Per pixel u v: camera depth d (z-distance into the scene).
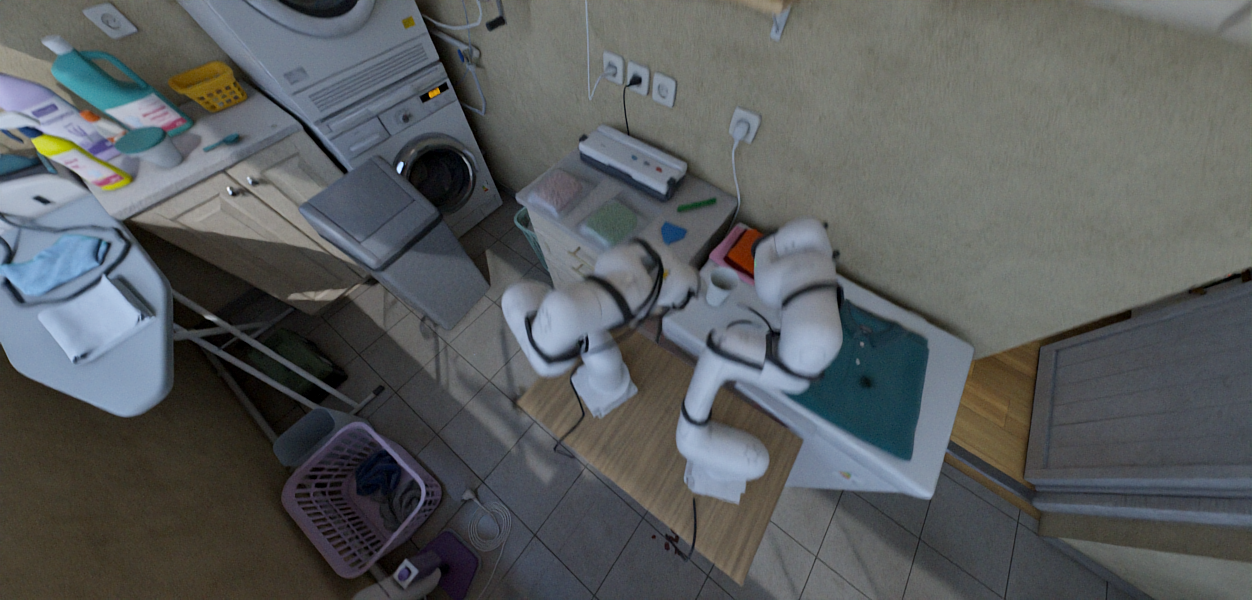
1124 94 0.531
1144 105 0.527
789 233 0.599
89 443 0.949
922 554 1.395
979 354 1.004
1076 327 1.903
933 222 0.828
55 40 1.000
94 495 0.854
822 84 0.768
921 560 1.385
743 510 0.789
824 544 1.407
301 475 1.295
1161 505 1.124
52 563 0.700
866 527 1.437
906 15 0.614
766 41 0.775
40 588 0.660
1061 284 0.758
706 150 1.087
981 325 0.938
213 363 1.658
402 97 1.418
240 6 0.992
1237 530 0.999
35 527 0.727
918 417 0.814
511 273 2.028
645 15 0.902
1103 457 1.321
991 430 1.632
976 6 0.559
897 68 0.672
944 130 0.694
